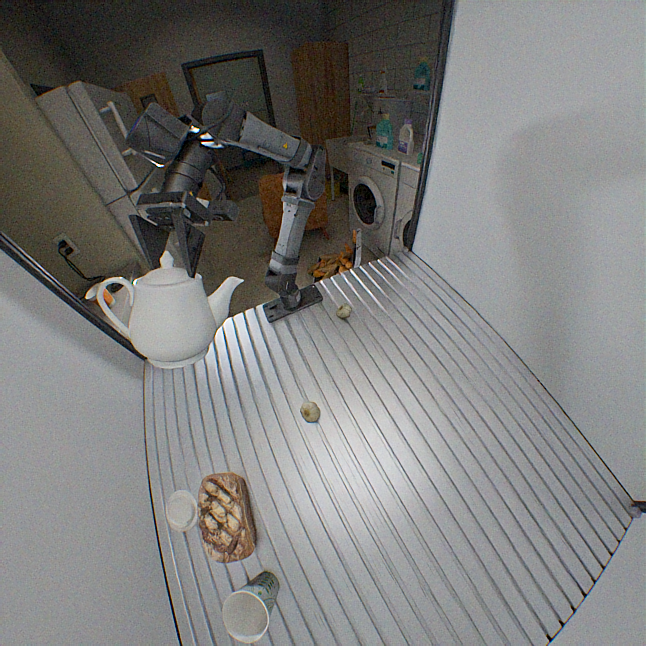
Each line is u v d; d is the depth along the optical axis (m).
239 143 0.299
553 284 0.374
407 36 1.188
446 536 0.309
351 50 1.735
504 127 0.320
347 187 2.979
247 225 2.707
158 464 0.417
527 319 0.468
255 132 0.298
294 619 0.234
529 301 0.447
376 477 0.398
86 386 0.340
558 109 0.221
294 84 2.240
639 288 0.217
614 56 0.124
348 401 0.505
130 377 0.501
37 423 0.209
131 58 1.269
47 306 0.296
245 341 0.623
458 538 0.302
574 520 0.267
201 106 0.229
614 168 0.193
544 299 0.406
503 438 0.408
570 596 0.188
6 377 0.184
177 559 0.289
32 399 0.215
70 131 0.435
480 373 0.515
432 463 0.402
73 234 0.628
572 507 0.284
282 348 0.616
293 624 0.229
